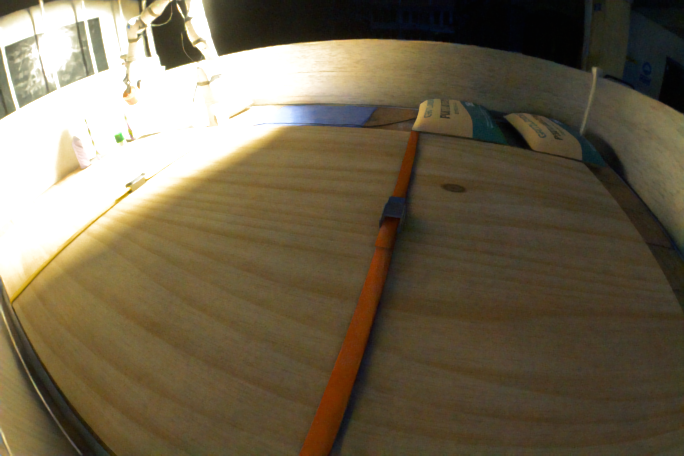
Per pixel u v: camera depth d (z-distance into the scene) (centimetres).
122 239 44.6
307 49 127.1
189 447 18.4
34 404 16.6
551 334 25.0
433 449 18.2
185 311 31.6
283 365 26.0
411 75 120.4
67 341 25.8
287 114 131.0
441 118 90.2
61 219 54.0
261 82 146.9
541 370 22.0
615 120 72.4
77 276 36.5
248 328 29.7
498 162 60.8
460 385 22.7
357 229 43.0
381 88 129.8
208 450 18.4
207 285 35.2
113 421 18.8
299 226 44.5
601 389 17.8
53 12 71.5
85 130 118.3
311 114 127.1
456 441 18.4
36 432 11.9
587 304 26.9
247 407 22.3
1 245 46.4
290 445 19.4
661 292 24.3
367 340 27.6
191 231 45.2
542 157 64.0
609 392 17.1
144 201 55.9
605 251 33.8
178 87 164.6
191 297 33.5
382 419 21.1
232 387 23.9
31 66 74.0
